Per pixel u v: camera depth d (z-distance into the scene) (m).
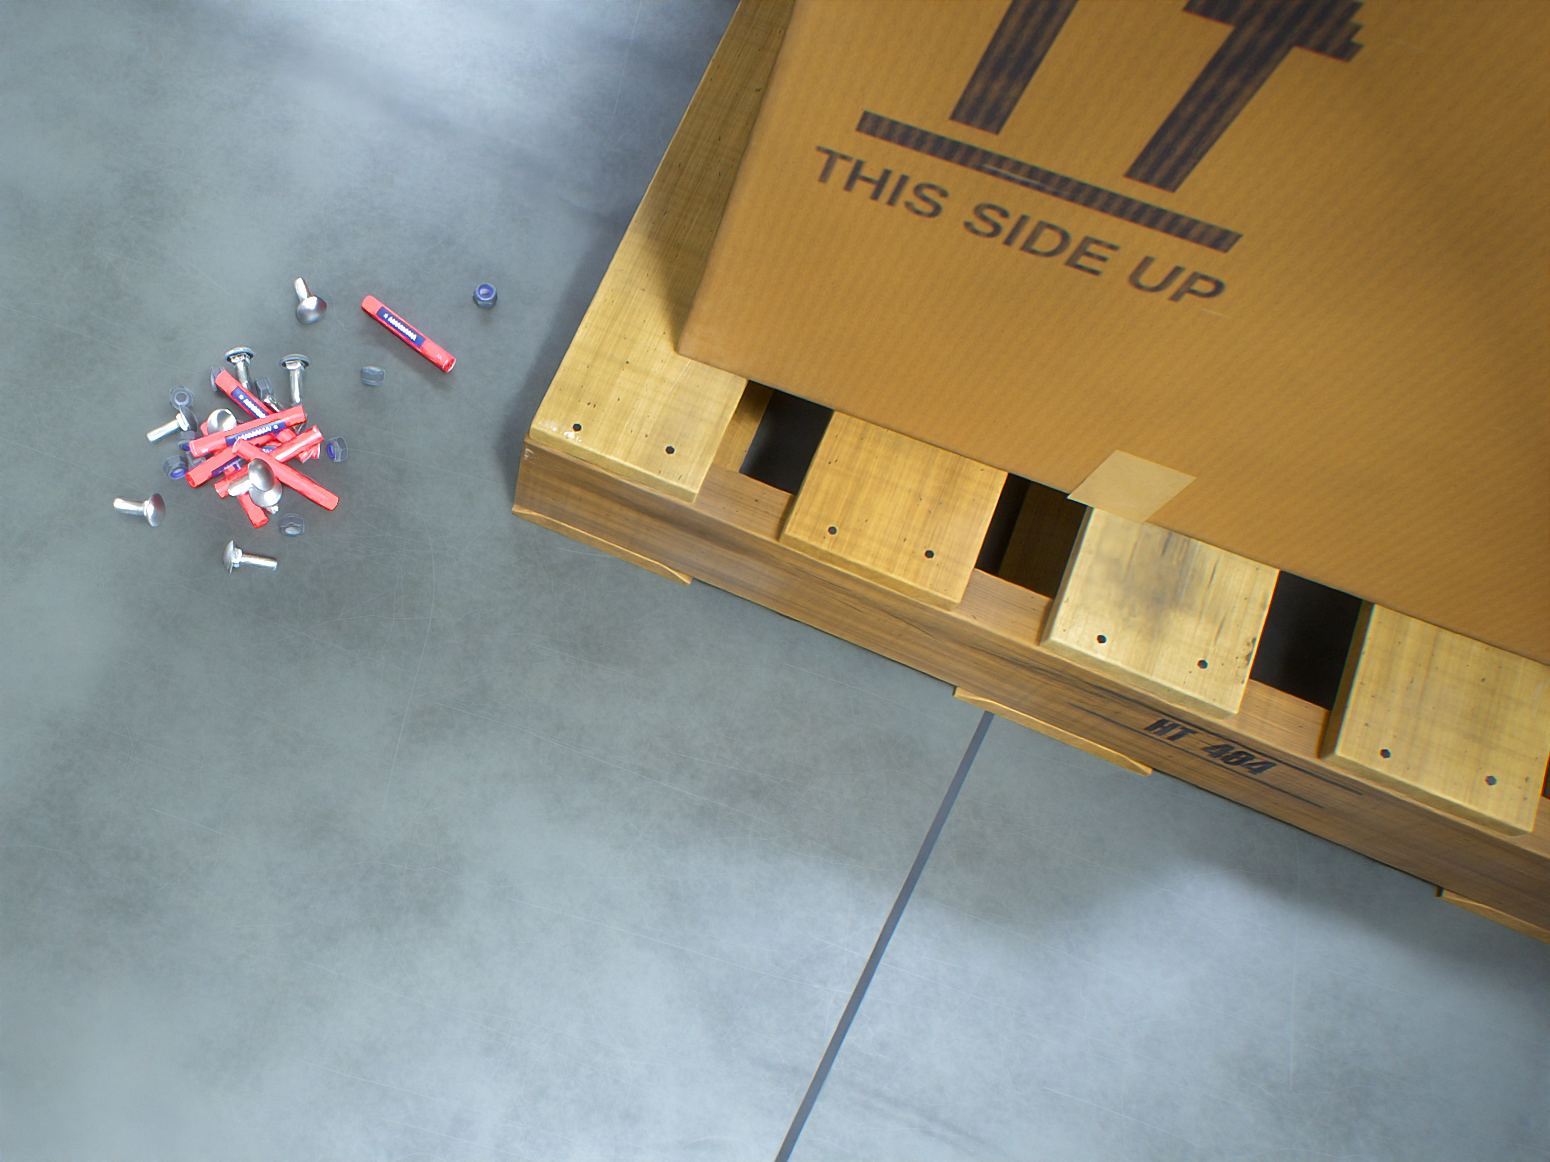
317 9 1.079
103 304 0.996
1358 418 0.670
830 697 0.908
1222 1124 0.828
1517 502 0.679
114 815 0.880
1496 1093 0.835
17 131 1.042
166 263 1.007
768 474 0.958
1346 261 0.590
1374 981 0.854
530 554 0.938
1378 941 0.862
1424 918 0.867
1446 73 0.500
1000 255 0.665
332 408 0.971
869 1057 0.838
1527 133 0.509
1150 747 0.855
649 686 0.910
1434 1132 0.827
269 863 0.872
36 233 1.014
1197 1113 0.830
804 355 0.797
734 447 0.953
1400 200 0.554
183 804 0.883
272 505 0.912
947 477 0.823
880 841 0.879
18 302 0.996
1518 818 0.762
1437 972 0.856
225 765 0.891
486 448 0.962
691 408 0.836
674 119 1.049
